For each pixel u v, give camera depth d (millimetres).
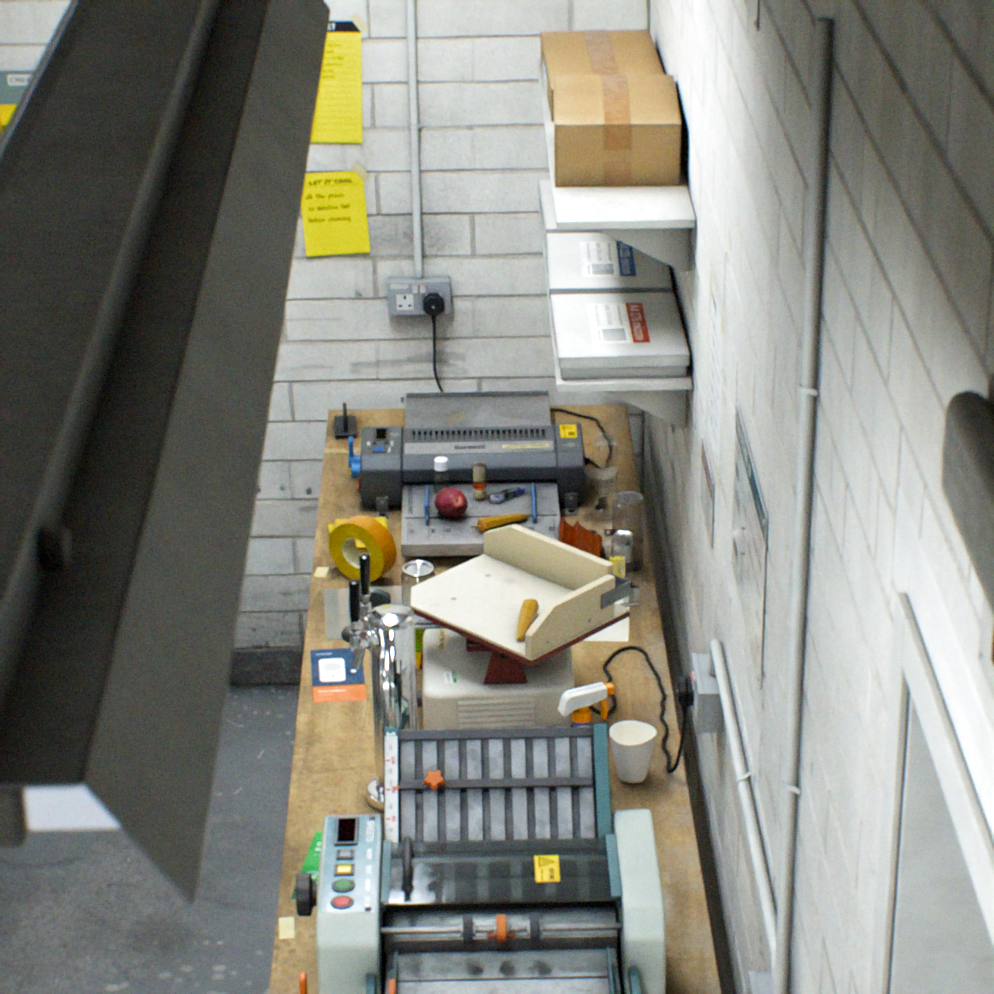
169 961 5543
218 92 2055
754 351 3872
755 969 4027
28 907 5733
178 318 1611
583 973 3756
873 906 2811
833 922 3131
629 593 4724
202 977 5489
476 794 4001
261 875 5836
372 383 6241
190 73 2024
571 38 5607
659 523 5872
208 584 1380
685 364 4902
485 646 4705
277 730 6416
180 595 1336
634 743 4642
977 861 2158
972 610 2219
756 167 3779
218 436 1529
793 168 3353
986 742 2171
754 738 3974
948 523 2323
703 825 4903
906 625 2488
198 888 5792
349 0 5806
